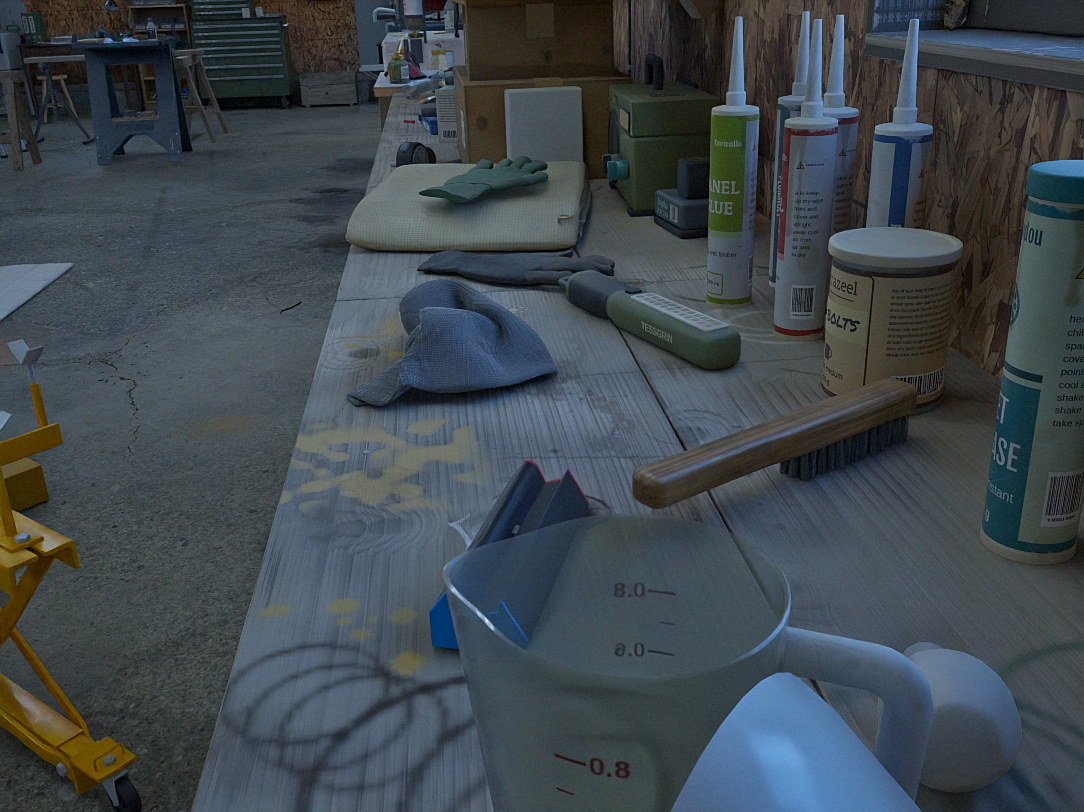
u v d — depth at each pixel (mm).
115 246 5768
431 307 952
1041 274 600
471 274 1296
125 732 2005
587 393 947
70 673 2183
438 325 937
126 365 3948
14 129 8233
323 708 549
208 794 493
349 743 523
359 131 9857
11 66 11235
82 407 3565
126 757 1792
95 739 1989
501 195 1553
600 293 1131
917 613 612
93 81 8350
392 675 572
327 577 669
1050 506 642
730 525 716
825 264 1039
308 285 4911
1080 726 519
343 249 5549
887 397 795
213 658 2214
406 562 683
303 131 9972
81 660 2224
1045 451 630
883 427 807
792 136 994
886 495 748
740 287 1159
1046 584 636
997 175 937
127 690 2124
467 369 927
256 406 3524
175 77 8598
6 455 1996
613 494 762
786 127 1000
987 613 610
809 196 1005
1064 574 646
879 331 854
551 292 1252
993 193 946
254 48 11477
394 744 521
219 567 2558
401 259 1422
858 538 693
